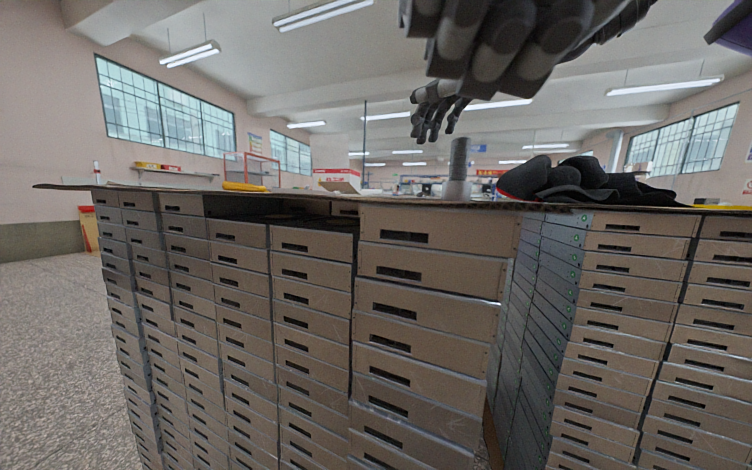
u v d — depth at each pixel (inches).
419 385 7.88
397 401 8.36
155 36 114.52
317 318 10.95
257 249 11.74
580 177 19.28
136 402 20.75
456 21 3.85
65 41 97.23
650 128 177.73
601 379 15.65
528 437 20.81
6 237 87.71
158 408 19.86
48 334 47.10
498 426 29.68
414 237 7.31
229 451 15.95
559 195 17.72
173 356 17.26
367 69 136.05
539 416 19.39
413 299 7.42
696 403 13.94
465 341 7.05
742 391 13.10
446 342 7.30
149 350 18.72
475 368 7.06
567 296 16.60
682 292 13.49
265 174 182.87
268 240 11.51
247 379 13.97
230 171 173.51
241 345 13.83
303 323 11.43
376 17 96.66
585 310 15.41
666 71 125.81
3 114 85.02
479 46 4.45
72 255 101.13
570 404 16.60
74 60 100.00
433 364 7.64
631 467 15.54
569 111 184.15
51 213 97.57
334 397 11.34
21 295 63.05
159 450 20.66
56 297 62.75
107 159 112.53
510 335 27.74
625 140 201.04
